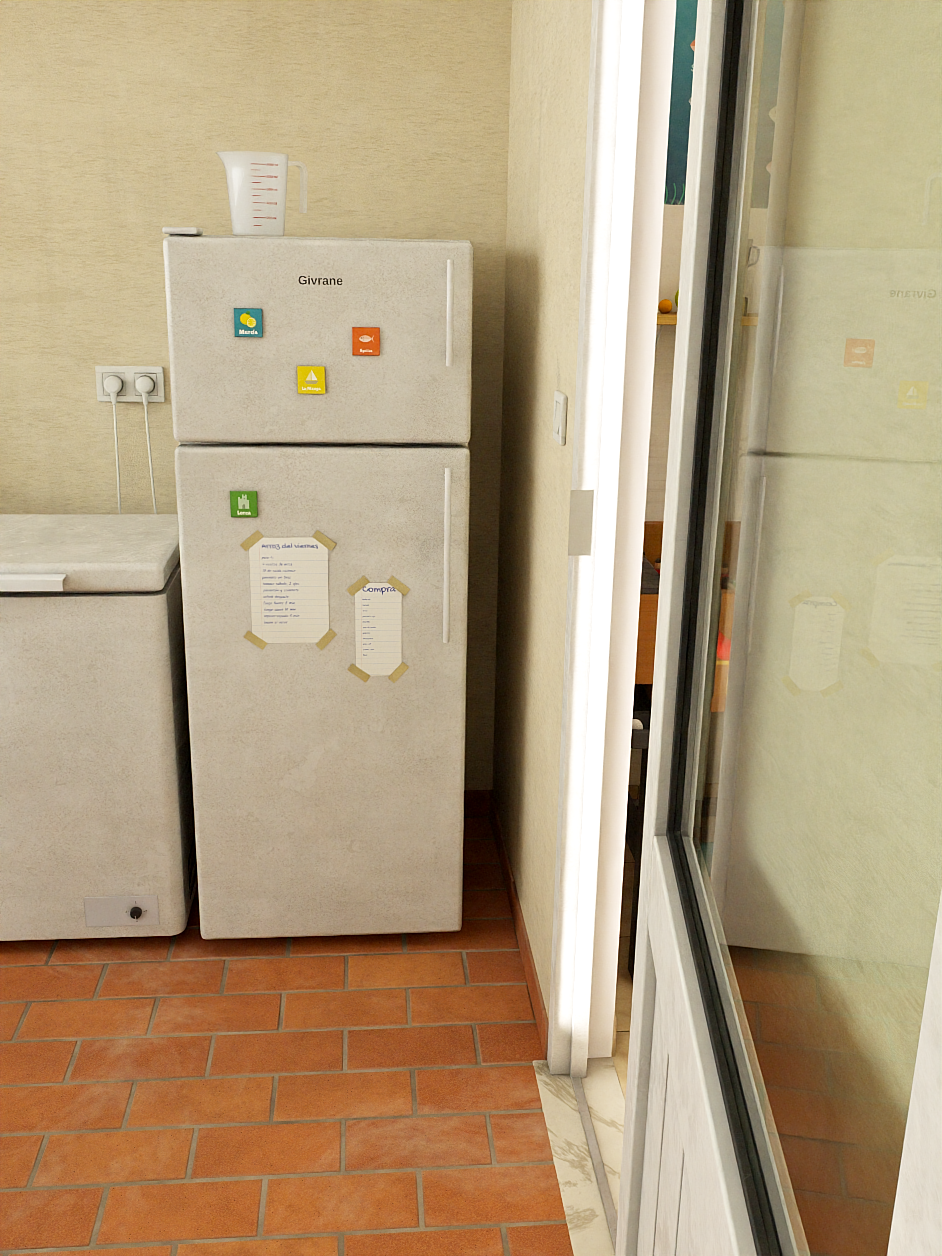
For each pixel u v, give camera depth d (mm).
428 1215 1905
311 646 2391
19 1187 1947
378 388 2255
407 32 2664
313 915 2568
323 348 2225
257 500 2297
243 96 2672
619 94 1734
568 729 2031
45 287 2752
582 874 2101
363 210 2764
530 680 2469
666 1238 993
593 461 1900
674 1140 964
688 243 956
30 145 2662
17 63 2613
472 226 2796
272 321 2203
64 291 2758
